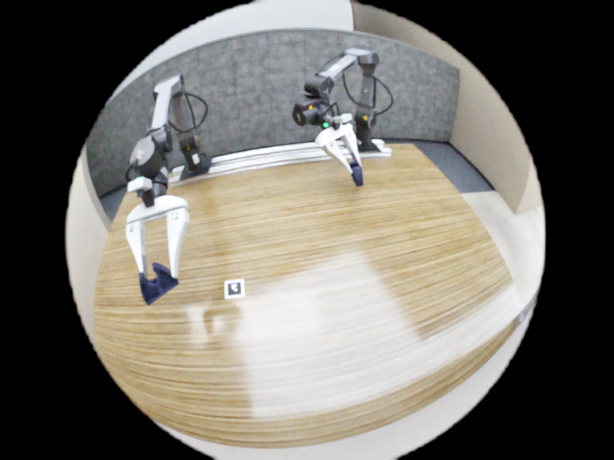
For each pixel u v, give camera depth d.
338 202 0.715
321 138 0.607
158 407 0.289
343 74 0.580
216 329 0.456
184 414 0.302
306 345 0.439
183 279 0.537
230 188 0.773
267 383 0.383
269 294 0.517
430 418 0.205
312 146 0.899
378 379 0.381
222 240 0.621
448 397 0.280
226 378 0.383
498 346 0.359
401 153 0.940
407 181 0.797
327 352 0.428
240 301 0.504
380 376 0.385
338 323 0.469
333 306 0.496
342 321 0.472
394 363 0.400
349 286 0.528
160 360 0.387
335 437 0.297
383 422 0.310
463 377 0.339
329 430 0.310
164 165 0.380
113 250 0.594
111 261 0.563
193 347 0.422
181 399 0.330
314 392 0.371
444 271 0.541
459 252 0.580
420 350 0.412
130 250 0.596
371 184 0.778
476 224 0.655
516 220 1.973
